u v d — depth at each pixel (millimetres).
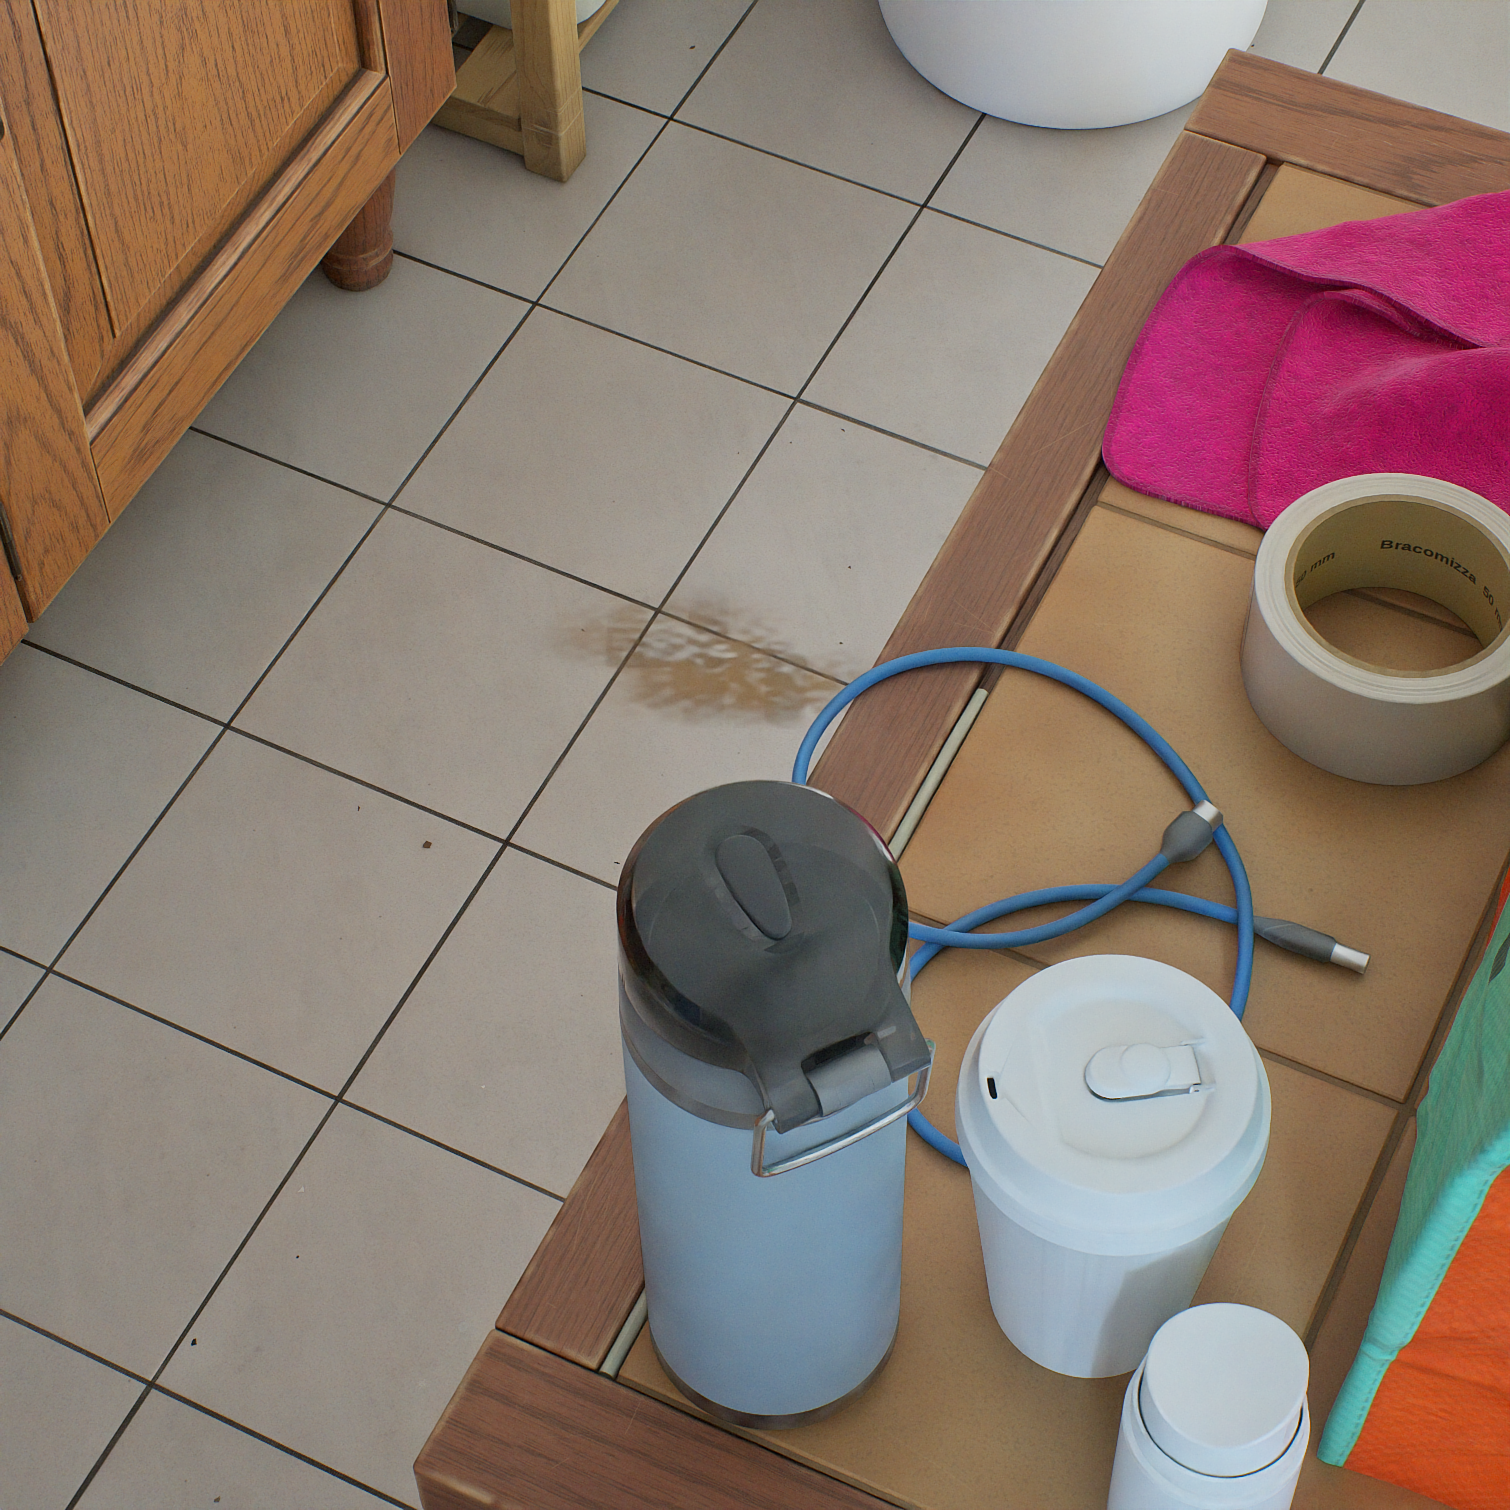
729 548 2254
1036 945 1183
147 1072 2028
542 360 2354
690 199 2442
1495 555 1221
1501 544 1220
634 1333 1101
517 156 2470
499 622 2221
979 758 1230
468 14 2484
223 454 2309
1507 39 2524
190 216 2019
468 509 2278
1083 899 1194
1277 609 1204
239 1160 1992
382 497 2285
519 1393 1088
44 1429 1896
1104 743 1233
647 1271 1040
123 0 1863
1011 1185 989
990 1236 1037
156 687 2195
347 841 2123
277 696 2189
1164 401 1325
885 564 2244
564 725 2172
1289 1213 1122
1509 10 2542
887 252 2409
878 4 2558
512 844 2119
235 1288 1944
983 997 1172
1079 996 1012
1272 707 1224
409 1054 2032
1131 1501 1014
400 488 2290
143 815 2137
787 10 2555
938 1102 1148
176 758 2162
